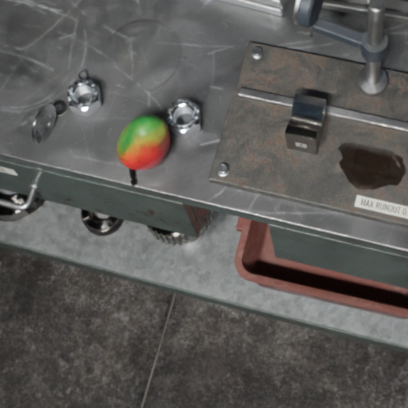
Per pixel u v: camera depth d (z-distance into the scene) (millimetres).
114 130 1313
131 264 1947
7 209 1989
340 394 2018
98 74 1351
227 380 2066
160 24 1366
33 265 2234
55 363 2137
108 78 1346
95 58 1361
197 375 2080
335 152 1237
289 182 1231
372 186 1212
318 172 1230
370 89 1251
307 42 1319
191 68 1331
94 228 1951
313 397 2024
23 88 1361
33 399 2114
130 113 1319
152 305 2155
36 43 1387
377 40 1141
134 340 2130
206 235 1946
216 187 1259
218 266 1918
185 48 1345
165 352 2110
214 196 1255
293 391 2036
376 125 1239
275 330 2091
